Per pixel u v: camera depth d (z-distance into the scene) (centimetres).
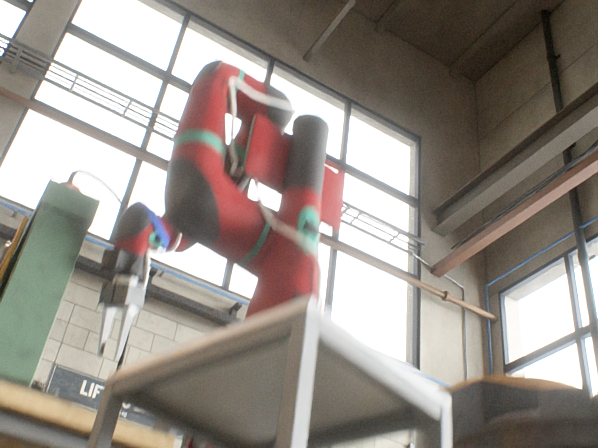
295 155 145.3
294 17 1066.7
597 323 779.3
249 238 133.4
